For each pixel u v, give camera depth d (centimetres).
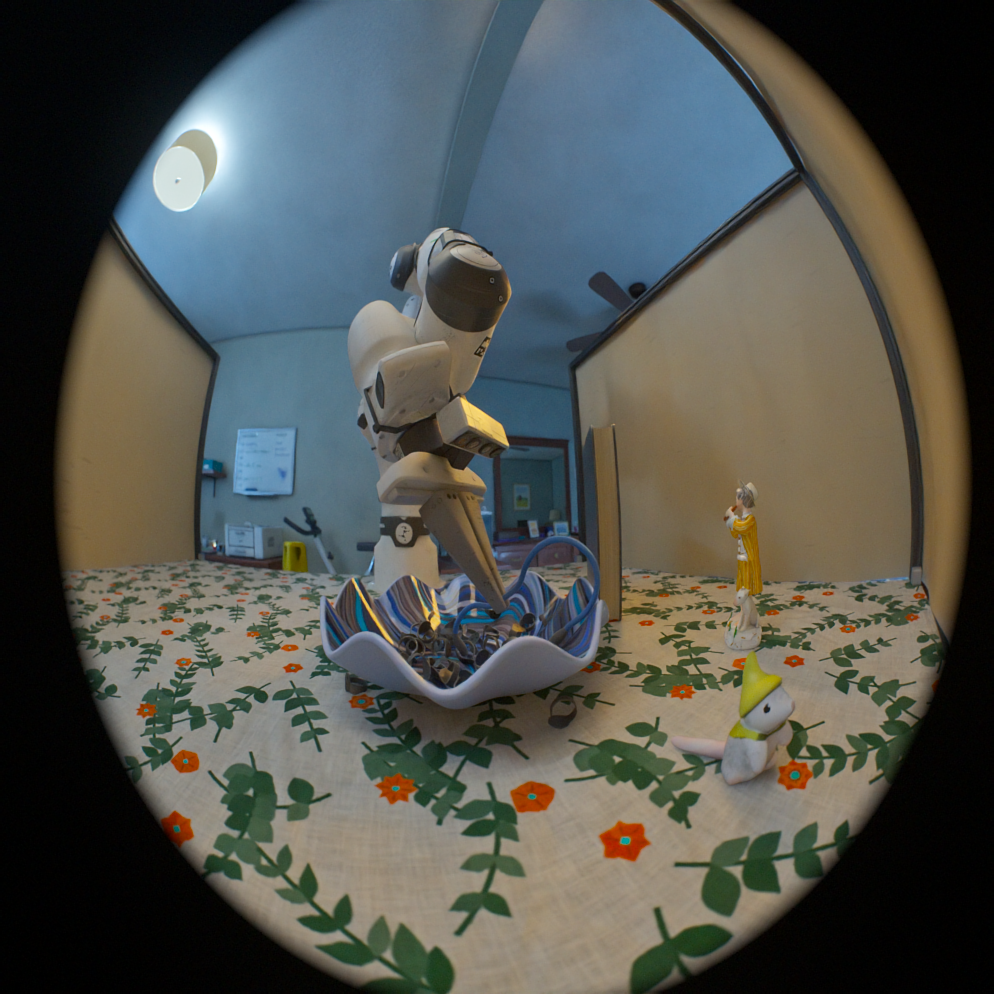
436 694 12.8
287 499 177.1
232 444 159.7
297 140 53.3
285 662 19.7
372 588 57.3
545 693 20.7
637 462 73.0
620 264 162.5
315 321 187.3
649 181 97.4
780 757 6.4
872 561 15.5
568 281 184.0
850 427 20.3
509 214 129.2
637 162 88.4
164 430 35.2
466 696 13.3
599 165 94.9
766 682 7.7
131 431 21.2
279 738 10.1
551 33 33.3
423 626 28.1
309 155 64.3
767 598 28.4
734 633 20.1
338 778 9.2
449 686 20.1
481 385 327.2
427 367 22.7
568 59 44.2
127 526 19.7
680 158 78.1
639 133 72.4
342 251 131.7
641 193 106.1
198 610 21.5
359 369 27.6
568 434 359.9
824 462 25.5
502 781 11.3
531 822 8.4
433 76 49.5
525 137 83.4
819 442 26.4
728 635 21.4
